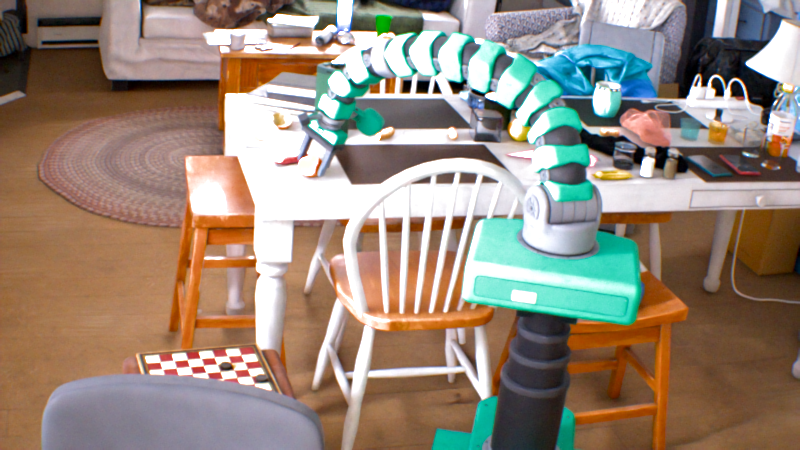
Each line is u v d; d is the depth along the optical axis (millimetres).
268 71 4942
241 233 3039
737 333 3854
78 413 1746
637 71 3839
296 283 3945
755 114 3788
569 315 2334
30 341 3388
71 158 4860
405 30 6053
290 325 3659
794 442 3202
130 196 4516
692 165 3199
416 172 2595
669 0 5271
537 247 2405
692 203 3090
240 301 3659
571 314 2331
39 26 6455
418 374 3119
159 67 5813
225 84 4971
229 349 2733
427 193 2860
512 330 3124
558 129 2395
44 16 6505
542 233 2386
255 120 3223
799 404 3415
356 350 3546
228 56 4847
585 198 2390
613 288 2293
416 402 3290
